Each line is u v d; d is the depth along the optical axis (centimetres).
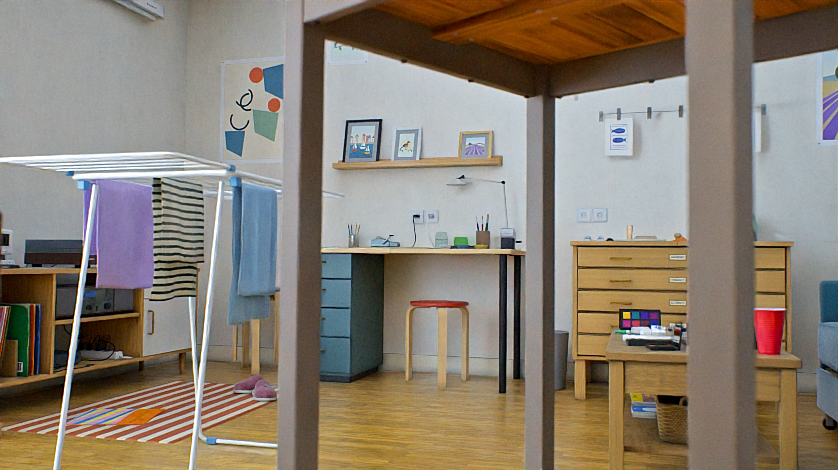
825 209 394.1
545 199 135.4
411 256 457.0
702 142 59.0
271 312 481.9
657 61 122.5
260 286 237.2
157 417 311.1
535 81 137.0
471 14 110.2
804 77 399.6
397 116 463.3
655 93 420.8
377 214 464.4
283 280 96.9
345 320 405.8
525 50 128.4
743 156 58.2
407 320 419.7
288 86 97.7
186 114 505.8
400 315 457.5
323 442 272.9
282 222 97.5
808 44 106.6
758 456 201.1
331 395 369.7
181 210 218.9
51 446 262.7
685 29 116.1
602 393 384.1
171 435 279.3
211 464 241.7
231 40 498.5
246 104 493.1
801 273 396.1
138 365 456.0
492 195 444.5
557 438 283.3
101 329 398.6
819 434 295.0
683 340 229.5
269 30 490.8
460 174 450.5
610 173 425.9
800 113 399.4
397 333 457.5
